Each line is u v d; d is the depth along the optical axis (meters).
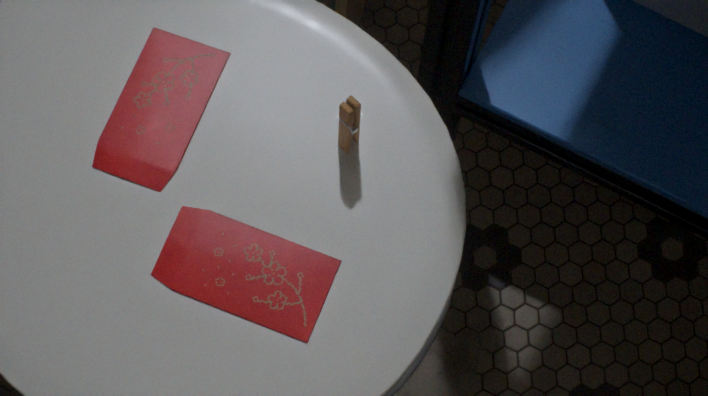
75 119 0.833
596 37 1.094
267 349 0.778
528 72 1.081
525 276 1.258
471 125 1.317
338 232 0.806
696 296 1.251
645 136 1.061
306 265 0.796
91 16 0.860
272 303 0.787
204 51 0.849
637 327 1.240
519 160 1.303
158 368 0.773
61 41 0.853
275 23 0.859
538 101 1.072
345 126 0.782
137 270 0.796
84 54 0.850
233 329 0.783
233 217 0.809
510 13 1.102
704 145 1.058
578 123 1.064
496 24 1.098
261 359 0.776
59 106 0.836
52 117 0.833
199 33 0.856
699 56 1.089
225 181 0.818
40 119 0.832
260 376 0.772
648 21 1.101
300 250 0.800
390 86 0.842
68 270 0.795
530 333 1.237
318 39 0.854
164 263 0.796
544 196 1.289
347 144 0.809
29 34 0.855
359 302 0.790
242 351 0.778
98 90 0.840
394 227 0.807
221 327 0.783
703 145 1.058
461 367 1.224
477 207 1.285
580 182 1.296
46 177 0.818
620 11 1.104
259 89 0.841
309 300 0.788
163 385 0.769
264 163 0.822
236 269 0.794
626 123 1.065
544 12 1.103
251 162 0.823
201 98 0.837
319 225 0.808
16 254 0.798
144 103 0.834
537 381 1.220
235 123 0.832
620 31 1.097
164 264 0.796
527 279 1.257
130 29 0.857
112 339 0.779
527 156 1.305
